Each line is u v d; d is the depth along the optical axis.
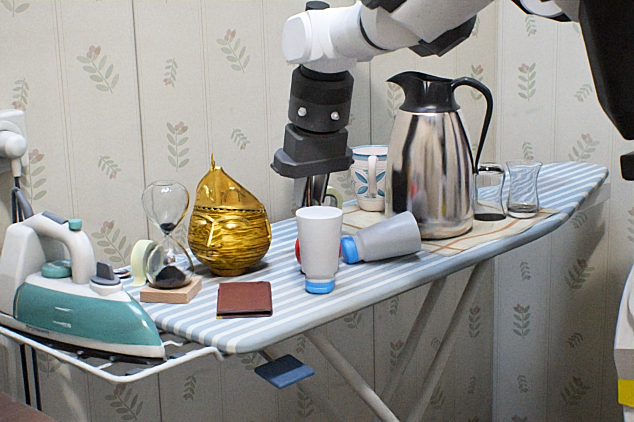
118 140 1.680
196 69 1.768
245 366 1.956
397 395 2.293
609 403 2.341
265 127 1.898
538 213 1.839
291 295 1.480
